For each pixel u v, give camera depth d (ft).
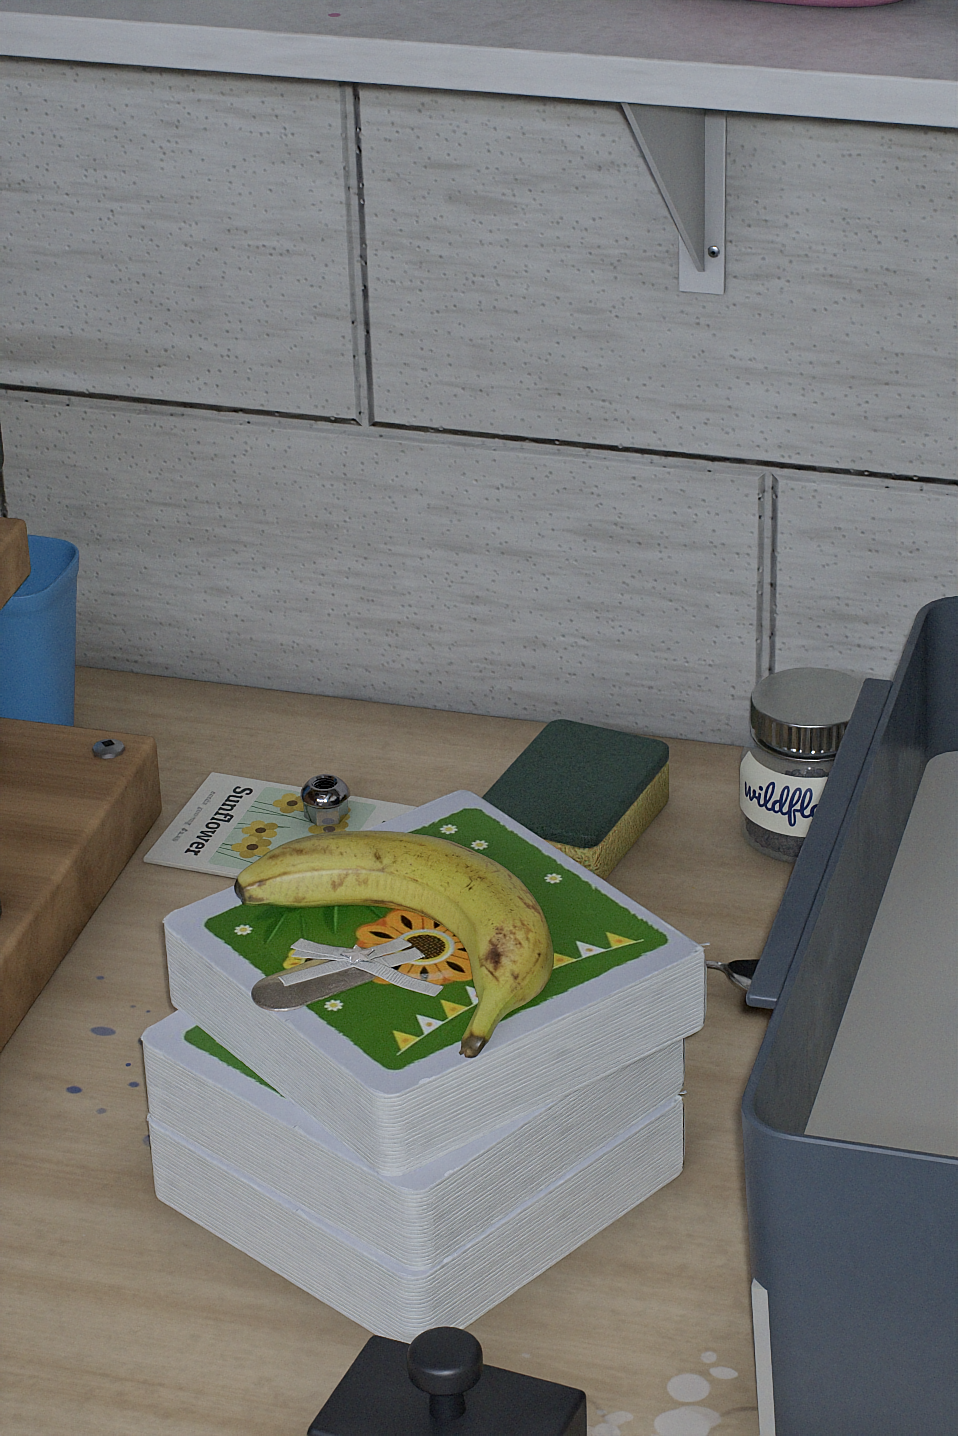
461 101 5.377
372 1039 4.479
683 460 5.584
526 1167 4.569
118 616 6.036
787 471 5.543
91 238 5.676
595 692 5.848
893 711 4.829
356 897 4.693
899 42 4.514
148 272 5.678
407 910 4.692
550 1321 4.586
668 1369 4.500
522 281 5.502
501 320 5.547
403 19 4.637
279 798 5.691
